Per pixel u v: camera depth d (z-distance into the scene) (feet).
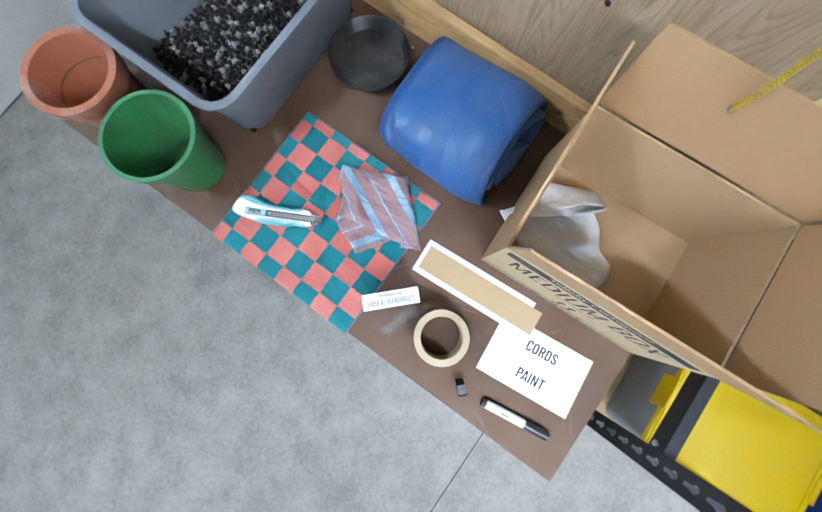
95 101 1.791
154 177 1.747
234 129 2.240
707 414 3.440
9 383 4.784
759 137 1.314
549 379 2.064
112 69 1.811
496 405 2.010
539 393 2.055
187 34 2.236
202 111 2.253
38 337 4.853
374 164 2.211
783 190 1.432
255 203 2.116
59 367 4.809
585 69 1.875
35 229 5.023
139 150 1.970
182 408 4.751
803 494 3.361
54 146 5.161
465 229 2.170
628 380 4.261
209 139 2.038
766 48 1.304
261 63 1.763
